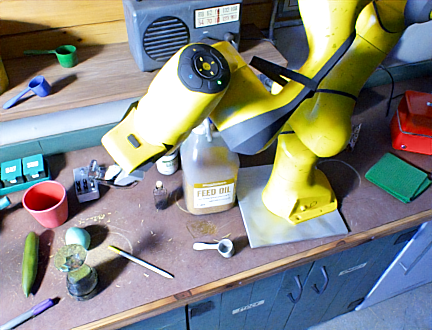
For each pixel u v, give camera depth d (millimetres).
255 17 1135
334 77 765
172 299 898
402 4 621
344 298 1513
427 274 1736
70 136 1181
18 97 824
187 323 1147
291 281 1152
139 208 1078
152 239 1009
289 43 1246
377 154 1267
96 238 1004
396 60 1496
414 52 1501
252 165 1211
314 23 545
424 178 1182
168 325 1053
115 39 1028
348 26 534
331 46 534
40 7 905
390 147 1294
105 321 857
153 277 934
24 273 896
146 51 877
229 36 930
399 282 1654
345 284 1379
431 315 1804
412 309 1821
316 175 1040
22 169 1131
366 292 1570
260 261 976
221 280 936
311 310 1466
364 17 720
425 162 1249
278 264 972
